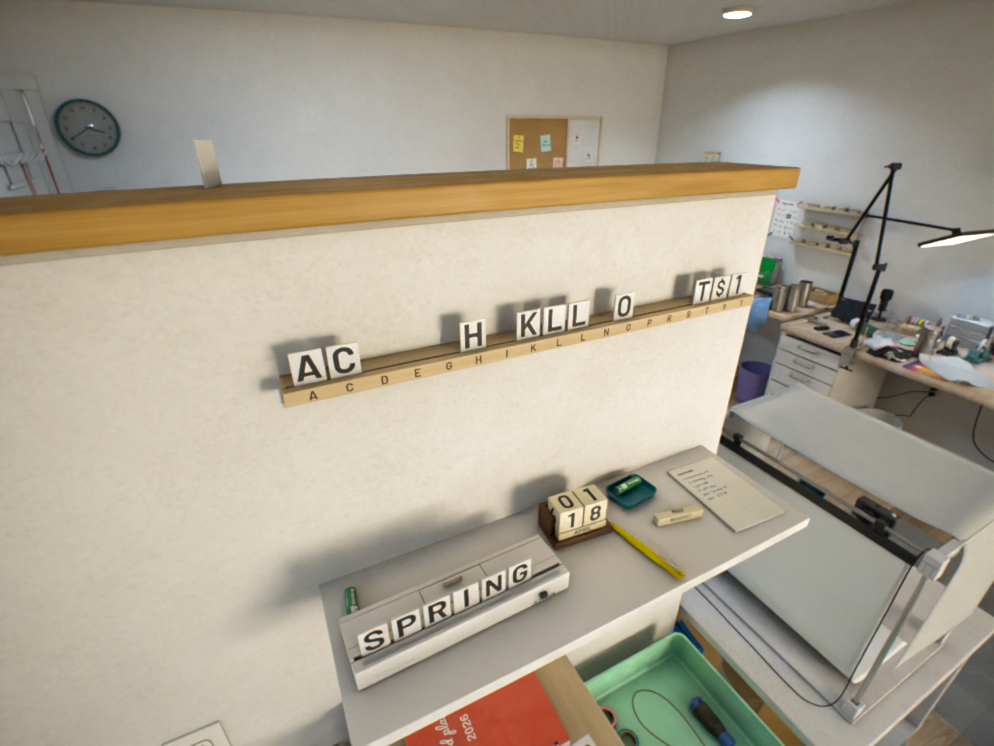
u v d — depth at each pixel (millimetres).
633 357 738
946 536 2341
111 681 558
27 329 396
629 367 743
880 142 2823
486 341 584
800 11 2792
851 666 940
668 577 646
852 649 928
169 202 394
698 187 638
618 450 811
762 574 1091
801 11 2792
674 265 701
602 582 640
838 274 3195
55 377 418
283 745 732
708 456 885
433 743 684
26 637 493
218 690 634
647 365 760
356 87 3136
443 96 3396
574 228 599
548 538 705
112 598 519
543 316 591
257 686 662
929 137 2610
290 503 572
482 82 3476
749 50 3413
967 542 781
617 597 619
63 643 514
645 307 692
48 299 394
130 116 2689
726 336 822
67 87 2525
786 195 3400
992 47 2308
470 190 501
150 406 462
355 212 459
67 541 475
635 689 1055
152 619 551
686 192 632
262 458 534
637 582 640
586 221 603
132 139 2733
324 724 755
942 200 2618
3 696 506
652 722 994
